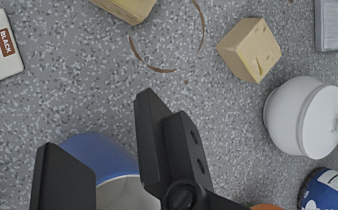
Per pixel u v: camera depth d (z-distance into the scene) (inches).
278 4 13.18
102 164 7.55
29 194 9.80
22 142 9.42
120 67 10.49
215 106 12.59
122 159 7.91
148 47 10.81
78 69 9.85
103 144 9.01
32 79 9.23
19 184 9.58
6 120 9.07
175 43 11.26
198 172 3.76
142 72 10.89
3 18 8.24
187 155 3.78
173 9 10.96
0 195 9.33
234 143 13.44
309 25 14.36
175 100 11.70
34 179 4.50
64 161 5.03
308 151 11.77
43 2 8.93
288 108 11.97
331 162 17.49
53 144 4.97
